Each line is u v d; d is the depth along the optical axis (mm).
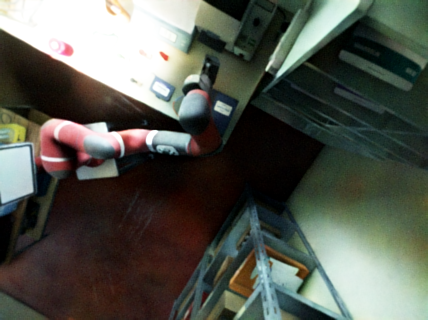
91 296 2513
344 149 1378
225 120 997
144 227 2182
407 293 711
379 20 232
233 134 1839
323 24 357
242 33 812
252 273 1172
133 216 2158
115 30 949
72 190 2139
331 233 1192
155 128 1887
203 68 677
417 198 837
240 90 970
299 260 1152
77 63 1003
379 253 872
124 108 1863
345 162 1399
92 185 2102
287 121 1531
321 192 1488
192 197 2039
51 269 2454
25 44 1570
